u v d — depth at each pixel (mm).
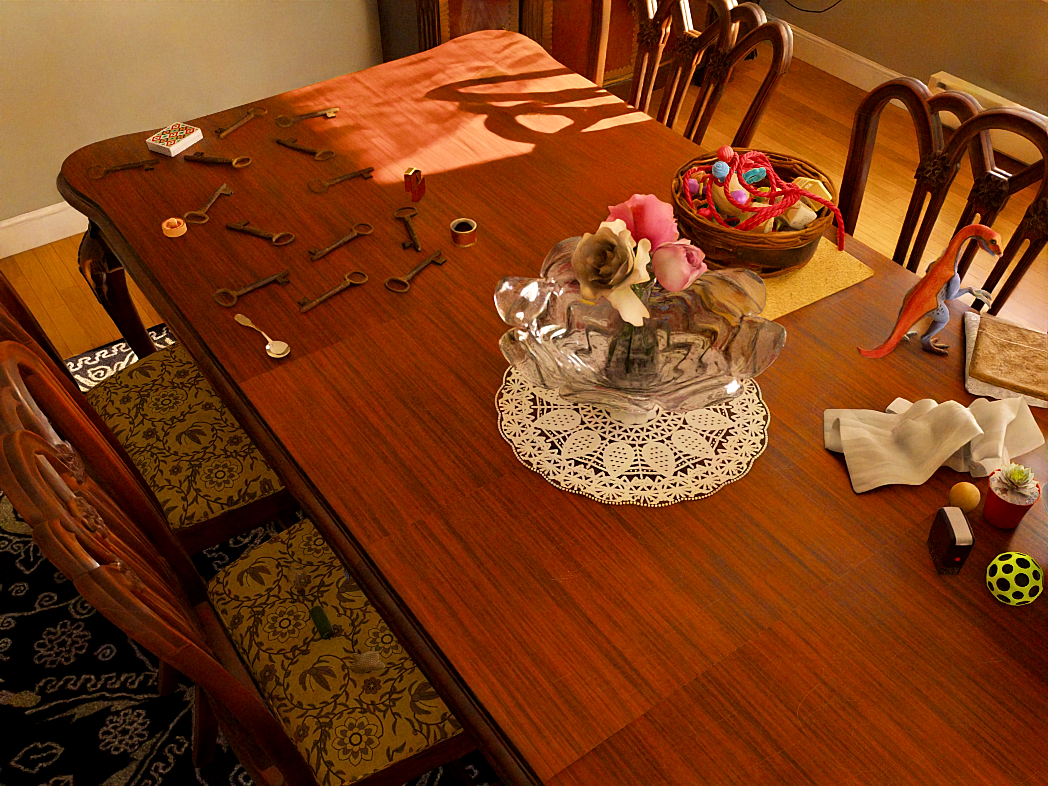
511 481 1375
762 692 1142
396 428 1449
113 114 3059
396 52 3364
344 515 1330
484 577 1258
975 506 1255
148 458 1843
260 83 3283
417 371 1538
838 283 1699
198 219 1840
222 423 1898
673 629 1203
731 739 1100
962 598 1236
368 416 1467
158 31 3001
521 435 1437
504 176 1952
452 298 1671
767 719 1118
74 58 2905
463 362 1554
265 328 1613
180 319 1659
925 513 1335
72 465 1236
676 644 1188
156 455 1844
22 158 2974
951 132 3674
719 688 1146
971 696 1139
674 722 1115
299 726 1464
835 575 1261
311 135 2067
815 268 1730
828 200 1685
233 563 1682
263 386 1513
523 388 1507
